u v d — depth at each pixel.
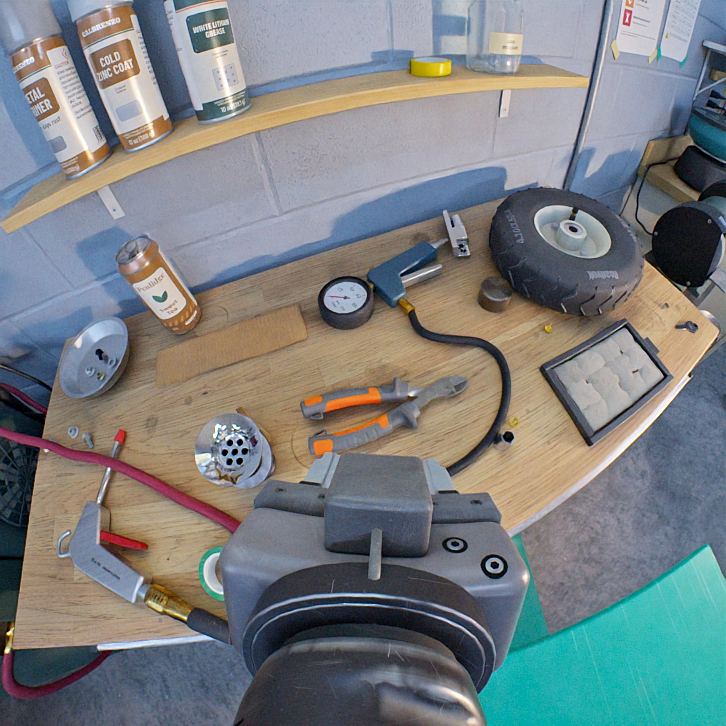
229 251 0.481
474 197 0.625
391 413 0.306
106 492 0.234
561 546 0.731
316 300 0.452
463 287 0.453
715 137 0.574
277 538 0.071
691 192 0.701
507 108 0.504
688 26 0.507
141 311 0.474
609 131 0.661
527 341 0.378
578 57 0.482
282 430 0.314
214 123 0.281
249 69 0.325
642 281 0.429
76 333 0.431
